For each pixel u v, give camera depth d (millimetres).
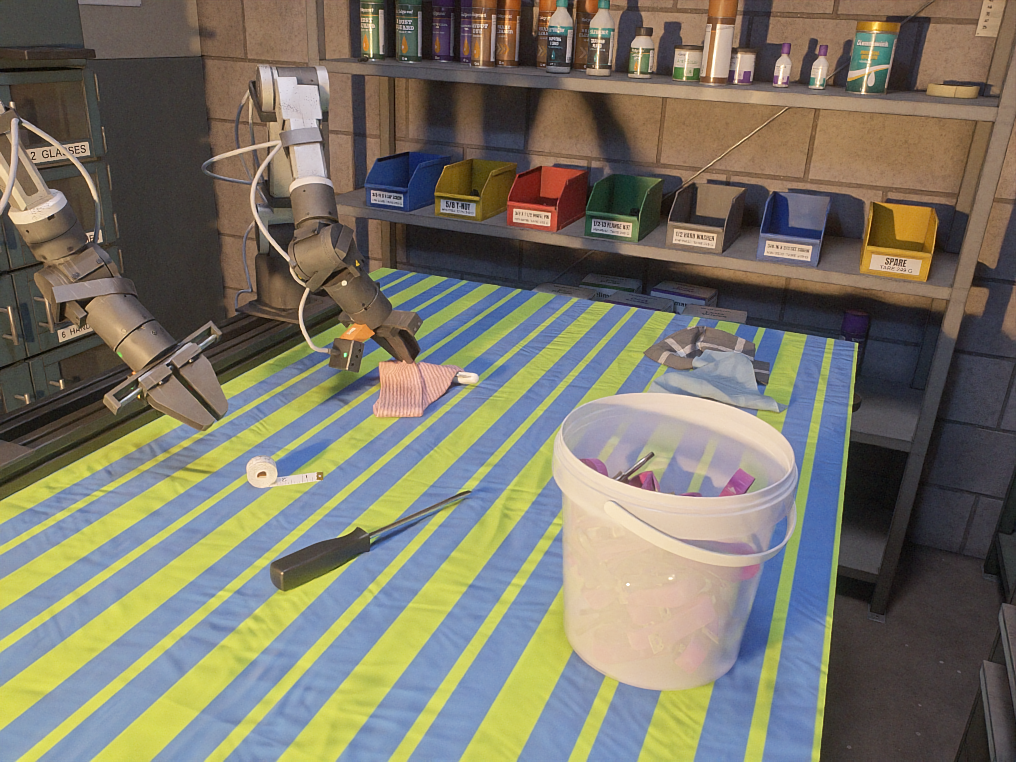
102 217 2103
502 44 2325
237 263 3166
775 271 2017
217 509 944
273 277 1416
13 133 831
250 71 2858
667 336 1471
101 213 2100
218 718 667
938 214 2208
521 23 2453
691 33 2287
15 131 834
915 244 2114
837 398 1305
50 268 939
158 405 974
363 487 1001
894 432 2074
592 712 689
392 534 913
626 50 2367
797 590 852
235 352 1270
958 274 1866
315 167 1138
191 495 968
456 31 2535
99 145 2052
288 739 650
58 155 1952
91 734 647
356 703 687
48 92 2065
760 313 2476
